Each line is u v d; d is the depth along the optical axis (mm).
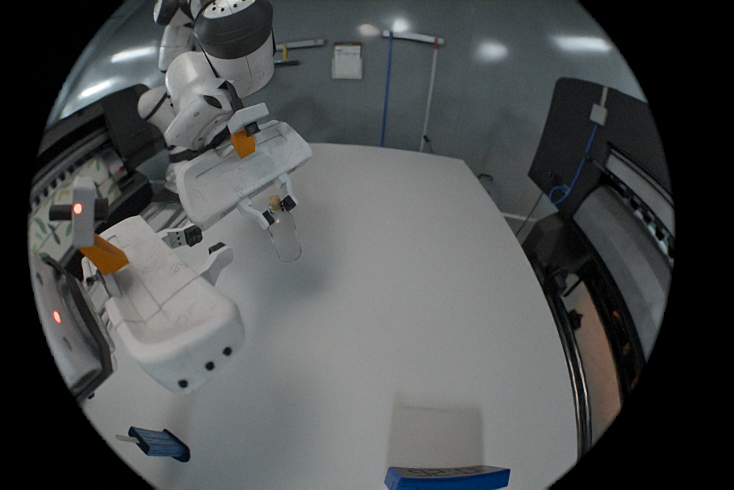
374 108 1577
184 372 73
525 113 1270
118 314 62
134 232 133
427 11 944
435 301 388
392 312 371
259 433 196
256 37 160
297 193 671
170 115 441
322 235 524
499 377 256
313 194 668
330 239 514
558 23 559
